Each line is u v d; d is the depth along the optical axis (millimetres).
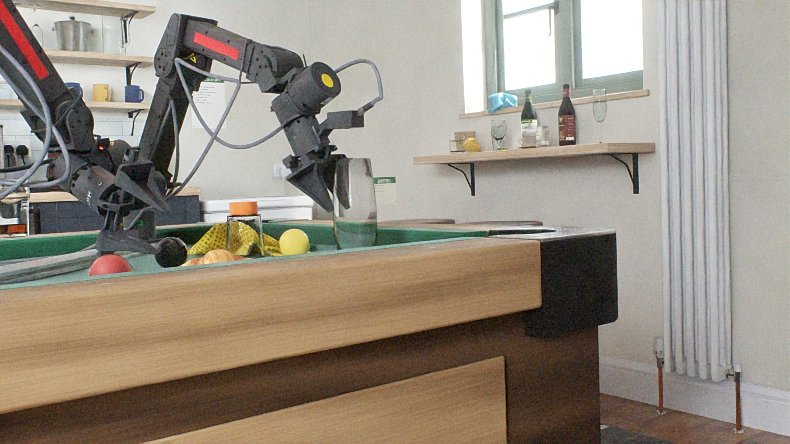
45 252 1538
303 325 791
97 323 664
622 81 3244
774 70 2597
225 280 737
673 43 2729
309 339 796
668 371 2832
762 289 2678
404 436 914
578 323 1063
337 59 4608
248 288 752
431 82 3960
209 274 762
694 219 2752
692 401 2894
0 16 1010
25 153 3773
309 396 838
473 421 983
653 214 2996
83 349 657
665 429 2736
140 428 724
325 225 1555
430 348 944
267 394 807
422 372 937
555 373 1089
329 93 1187
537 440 1068
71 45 3795
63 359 647
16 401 625
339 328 819
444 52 3869
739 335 2754
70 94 1097
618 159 2967
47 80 1064
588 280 1075
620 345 3155
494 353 1013
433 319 900
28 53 1042
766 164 2639
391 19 4182
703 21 2677
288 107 1214
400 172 4207
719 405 2810
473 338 989
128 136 4138
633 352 3108
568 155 2998
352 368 873
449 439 959
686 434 2676
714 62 2628
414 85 4067
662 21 2759
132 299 682
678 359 2794
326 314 808
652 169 2986
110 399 707
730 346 2729
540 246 1017
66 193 3366
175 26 1354
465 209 3823
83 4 3795
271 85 1222
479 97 3839
